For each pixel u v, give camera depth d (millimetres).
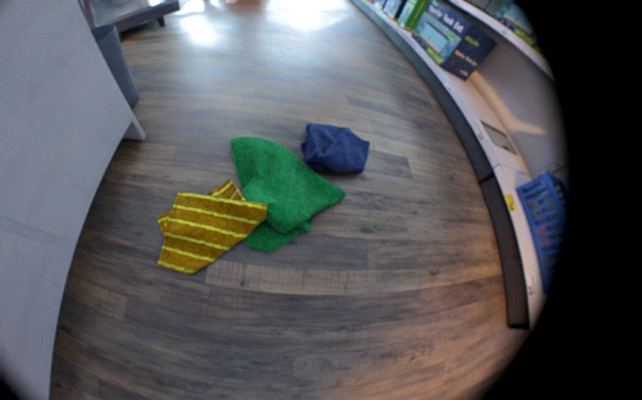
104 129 359
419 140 607
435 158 571
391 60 934
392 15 1053
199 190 470
